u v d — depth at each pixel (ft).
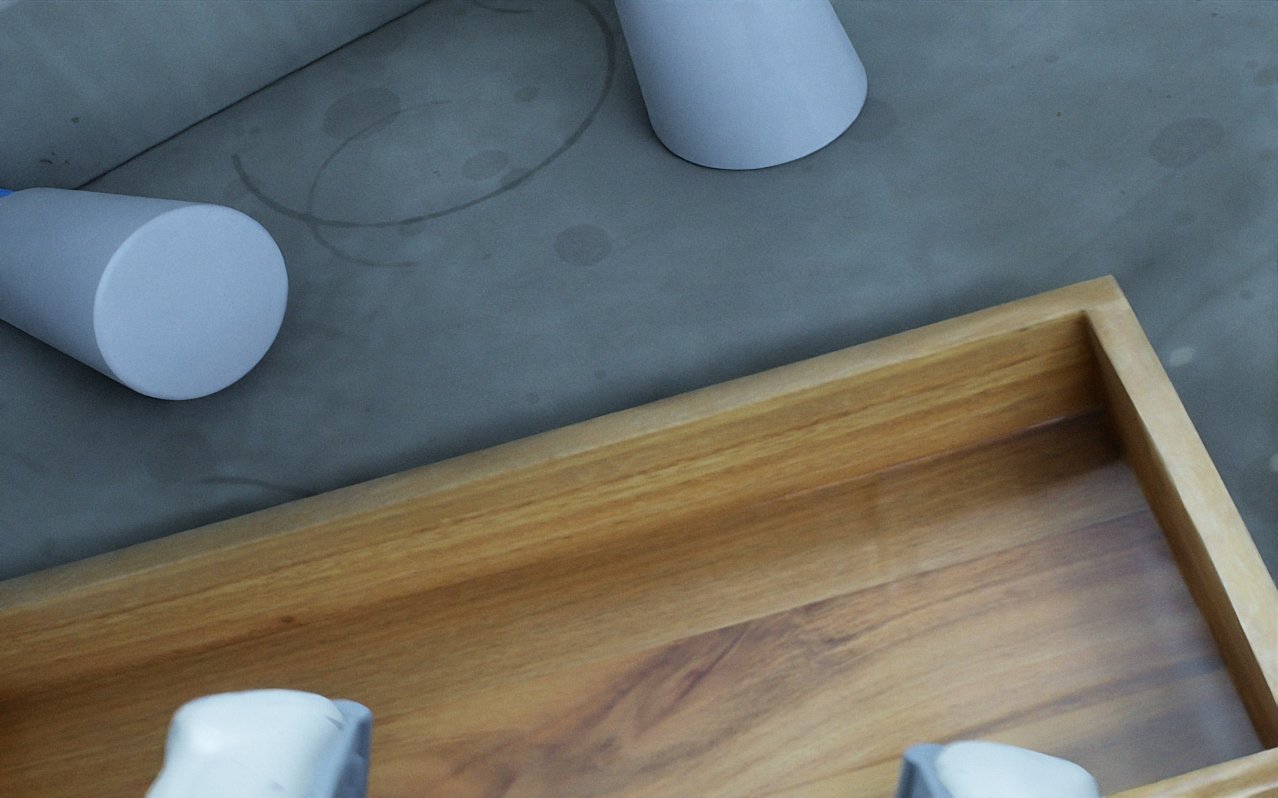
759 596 1.608
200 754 0.454
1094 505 1.581
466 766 1.574
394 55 2.171
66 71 2.051
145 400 1.959
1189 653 1.471
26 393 2.008
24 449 1.962
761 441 1.605
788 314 1.822
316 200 2.065
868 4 2.035
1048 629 1.518
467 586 1.693
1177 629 1.487
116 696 1.714
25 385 2.015
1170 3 1.934
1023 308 1.556
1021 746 1.459
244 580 1.647
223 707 0.474
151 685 1.712
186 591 1.648
